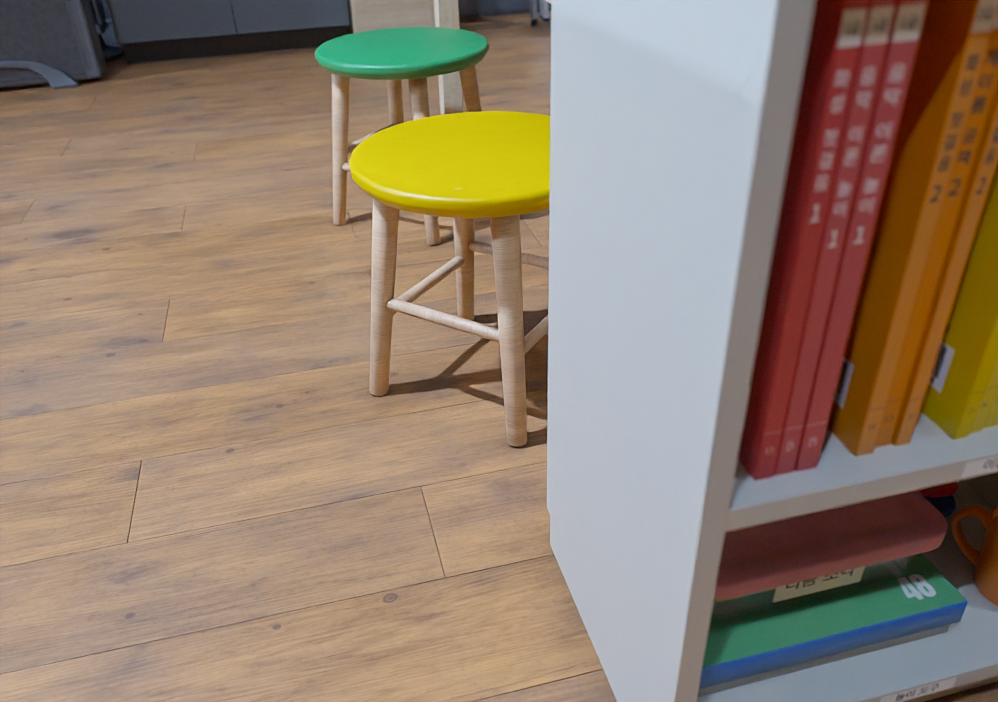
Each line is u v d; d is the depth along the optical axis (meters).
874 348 0.483
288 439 1.047
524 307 1.318
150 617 0.813
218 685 0.745
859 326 0.494
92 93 2.549
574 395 0.689
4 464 1.022
